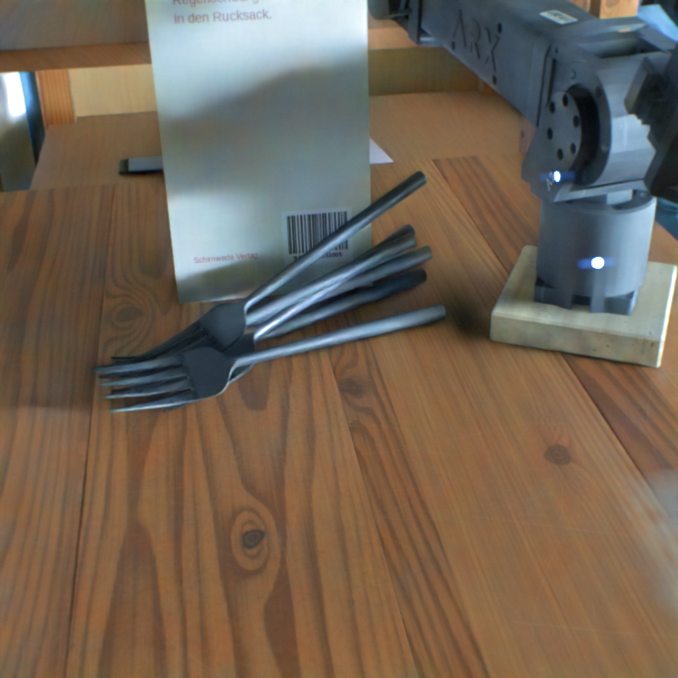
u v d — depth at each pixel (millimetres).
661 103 341
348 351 556
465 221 704
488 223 700
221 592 399
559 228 537
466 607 390
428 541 422
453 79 1765
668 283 578
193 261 596
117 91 1762
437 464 467
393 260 604
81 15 868
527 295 569
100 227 706
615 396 513
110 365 515
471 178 773
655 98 342
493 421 496
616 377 528
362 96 571
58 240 689
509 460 469
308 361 548
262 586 402
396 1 686
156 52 543
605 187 523
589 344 541
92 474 466
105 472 467
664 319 542
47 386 531
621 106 472
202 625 384
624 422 493
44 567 413
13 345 568
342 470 465
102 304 609
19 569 412
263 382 530
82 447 484
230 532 429
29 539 428
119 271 646
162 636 380
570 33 526
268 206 589
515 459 470
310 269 610
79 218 720
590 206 527
